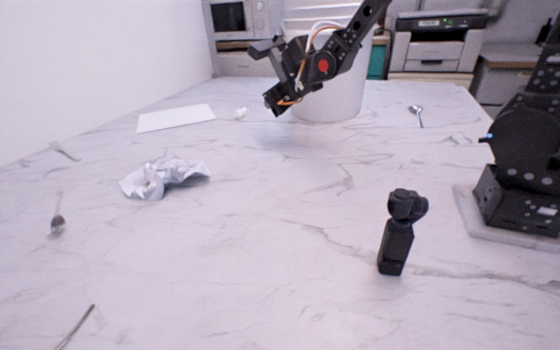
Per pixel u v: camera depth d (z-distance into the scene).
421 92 1.074
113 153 0.754
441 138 0.709
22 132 0.752
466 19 1.232
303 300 0.339
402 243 0.322
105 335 0.317
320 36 0.709
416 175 0.566
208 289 0.361
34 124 0.776
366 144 0.706
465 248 0.394
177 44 1.261
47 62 0.783
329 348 0.290
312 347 0.292
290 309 0.330
